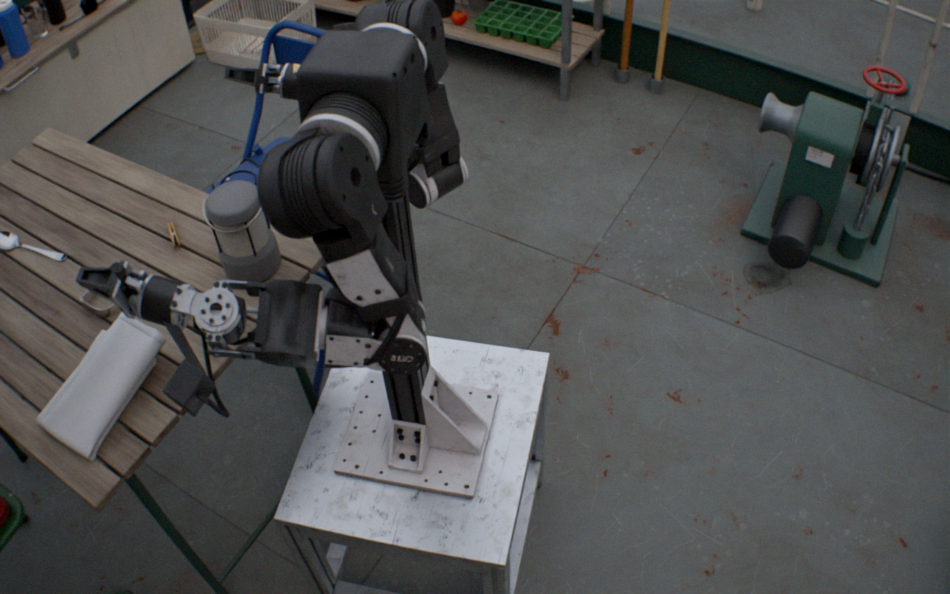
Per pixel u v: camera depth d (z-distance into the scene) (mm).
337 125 837
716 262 2365
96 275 918
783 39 3256
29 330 1321
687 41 2873
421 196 1140
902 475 1842
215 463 1962
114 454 1145
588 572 1742
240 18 3368
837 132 2133
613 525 1818
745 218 2489
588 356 2152
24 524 1831
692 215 2505
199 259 1421
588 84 3012
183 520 1852
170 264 1416
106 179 1602
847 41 3263
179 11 3053
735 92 2910
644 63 3044
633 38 2992
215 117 2982
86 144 1696
